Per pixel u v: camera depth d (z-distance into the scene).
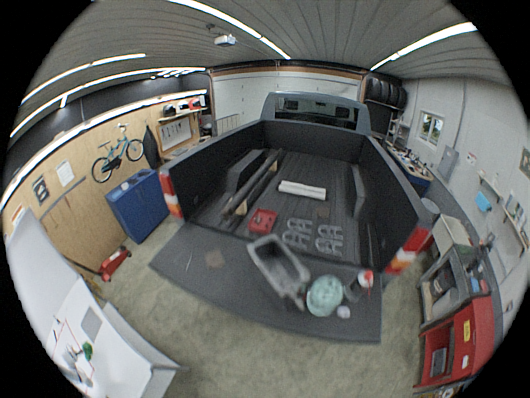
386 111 4.225
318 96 2.147
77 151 1.053
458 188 1.514
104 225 1.709
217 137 1.673
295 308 0.826
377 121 4.562
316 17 1.244
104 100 2.744
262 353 1.177
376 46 1.696
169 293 1.601
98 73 1.340
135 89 3.729
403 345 0.989
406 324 1.196
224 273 1.000
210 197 1.673
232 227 1.346
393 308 1.421
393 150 3.491
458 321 0.527
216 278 0.965
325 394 0.757
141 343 0.869
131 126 1.845
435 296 1.225
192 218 1.402
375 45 1.669
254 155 2.131
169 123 2.580
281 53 3.411
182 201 1.305
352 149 2.385
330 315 0.776
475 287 0.560
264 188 1.810
